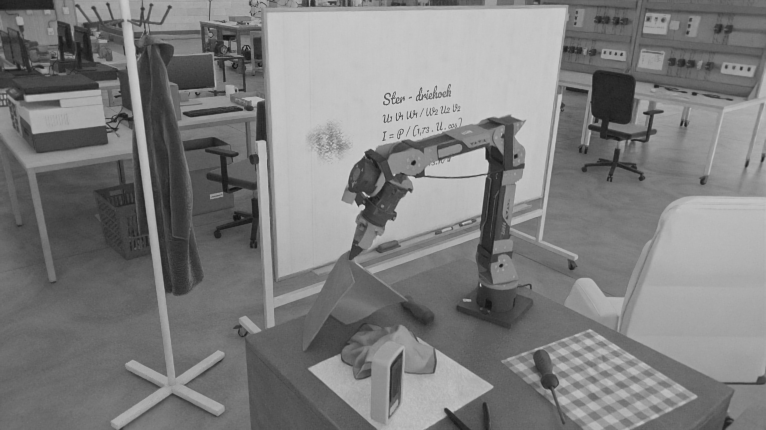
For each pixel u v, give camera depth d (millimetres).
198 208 4591
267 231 2618
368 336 1264
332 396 1133
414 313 1391
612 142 7047
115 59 7243
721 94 5931
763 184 5675
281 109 2481
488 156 1334
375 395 1036
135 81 2141
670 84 6347
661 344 2154
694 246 1954
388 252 3052
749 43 5710
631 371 1228
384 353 1022
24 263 3781
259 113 3698
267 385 1269
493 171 1262
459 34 2991
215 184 4620
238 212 4443
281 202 2623
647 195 5296
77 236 4185
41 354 2890
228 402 2598
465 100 3166
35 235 4183
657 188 5486
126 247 3818
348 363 1223
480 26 3067
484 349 1290
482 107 3268
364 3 9769
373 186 1175
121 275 3662
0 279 3578
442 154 1203
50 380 2709
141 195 2323
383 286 1321
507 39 3227
